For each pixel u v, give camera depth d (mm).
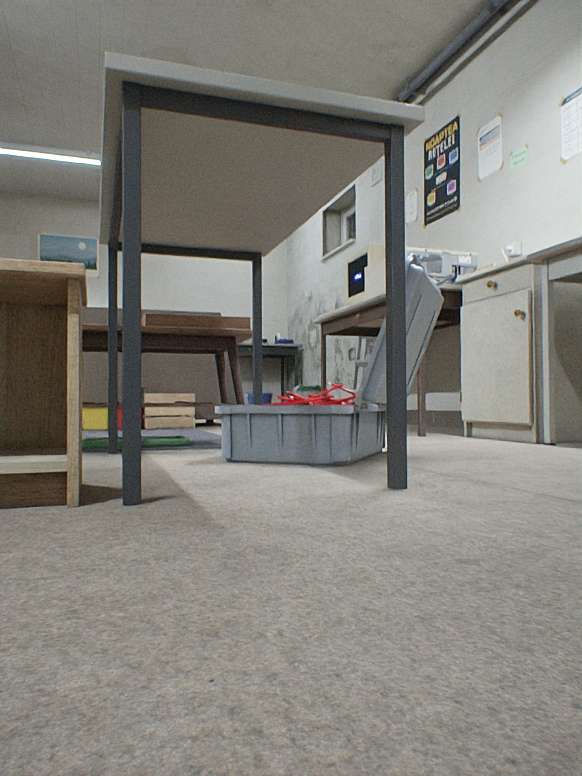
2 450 1189
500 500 1022
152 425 3583
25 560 650
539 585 552
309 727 314
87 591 542
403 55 3640
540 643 421
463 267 3042
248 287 6723
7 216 5944
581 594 526
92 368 3884
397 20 3306
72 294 983
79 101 4174
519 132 3157
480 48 3477
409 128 1190
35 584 564
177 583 564
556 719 321
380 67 3769
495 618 469
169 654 406
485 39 3433
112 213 1664
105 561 644
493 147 3358
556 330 2407
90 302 6177
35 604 508
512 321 2463
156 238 1978
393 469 1156
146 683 364
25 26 3342
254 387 2156
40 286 1049
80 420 1091
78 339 984
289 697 346
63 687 360
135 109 1012
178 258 6478
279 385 6816
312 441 1598
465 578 575
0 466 943
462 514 898
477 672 376
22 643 426
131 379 1000
